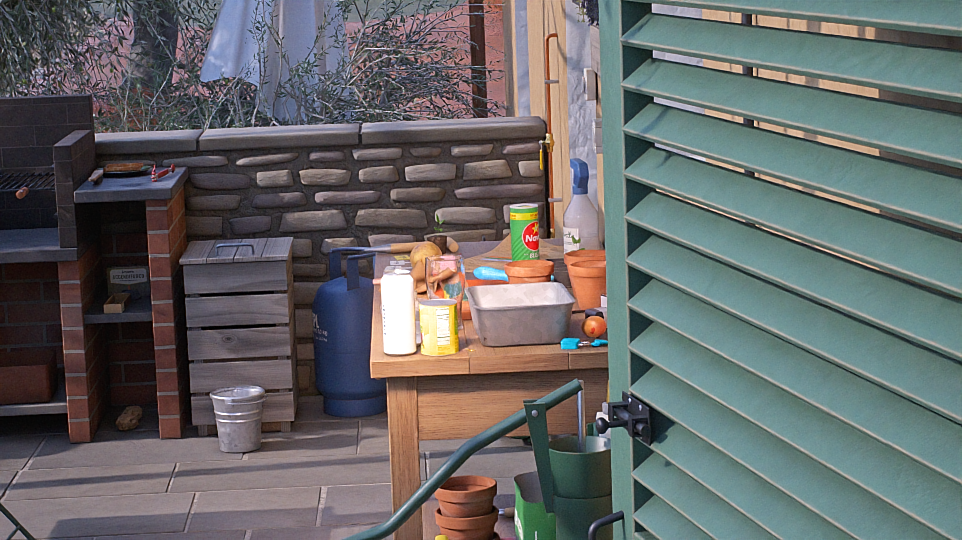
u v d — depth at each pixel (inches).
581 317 187.29
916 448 65.50
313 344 314.58
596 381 174.99
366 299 298.42
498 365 173.01
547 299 185.31
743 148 78.27
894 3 65.54
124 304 292.82
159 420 291.92
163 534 247.94
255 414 283.48
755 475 81.35
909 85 63.69
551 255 220.09
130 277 302.39
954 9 61.71
